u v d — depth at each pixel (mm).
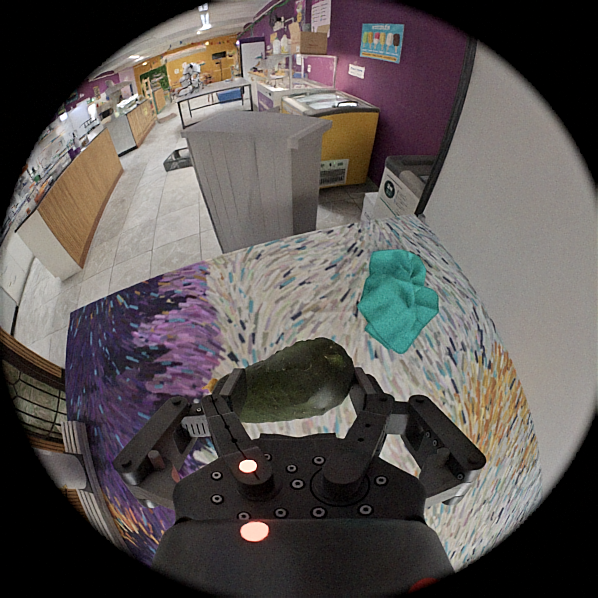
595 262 164
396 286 510
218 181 1049
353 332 492
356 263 583
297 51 1385
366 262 586
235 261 580
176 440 93
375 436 74
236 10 1988
